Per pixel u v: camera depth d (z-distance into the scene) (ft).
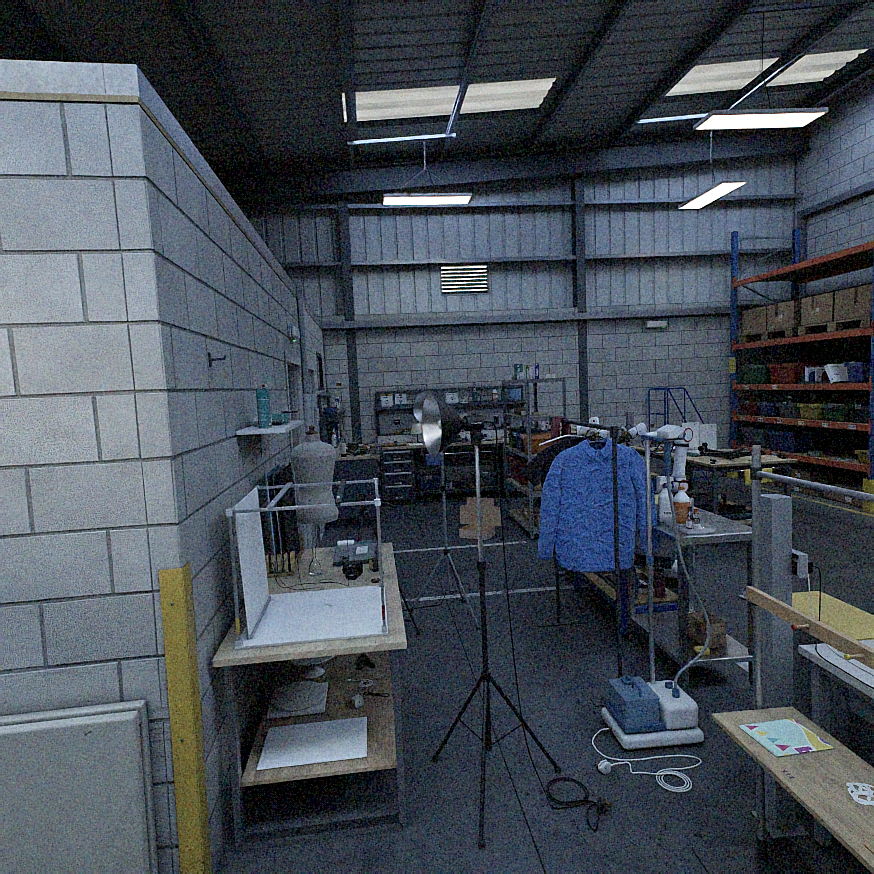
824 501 26.785
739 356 33.657
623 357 32.947
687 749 9.625
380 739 8.790
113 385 6.599
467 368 32.081
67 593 6.731
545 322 32.330
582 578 16.154
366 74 22.838
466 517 23.897
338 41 20.530
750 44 24.328
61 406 6.559
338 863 7.667
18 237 6.379
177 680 6.920
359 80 23.194
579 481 11.449
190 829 7.080
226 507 9.008
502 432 31.846
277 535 11.304
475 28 20.753
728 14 21.816
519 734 10.185
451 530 24.431
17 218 6.363
